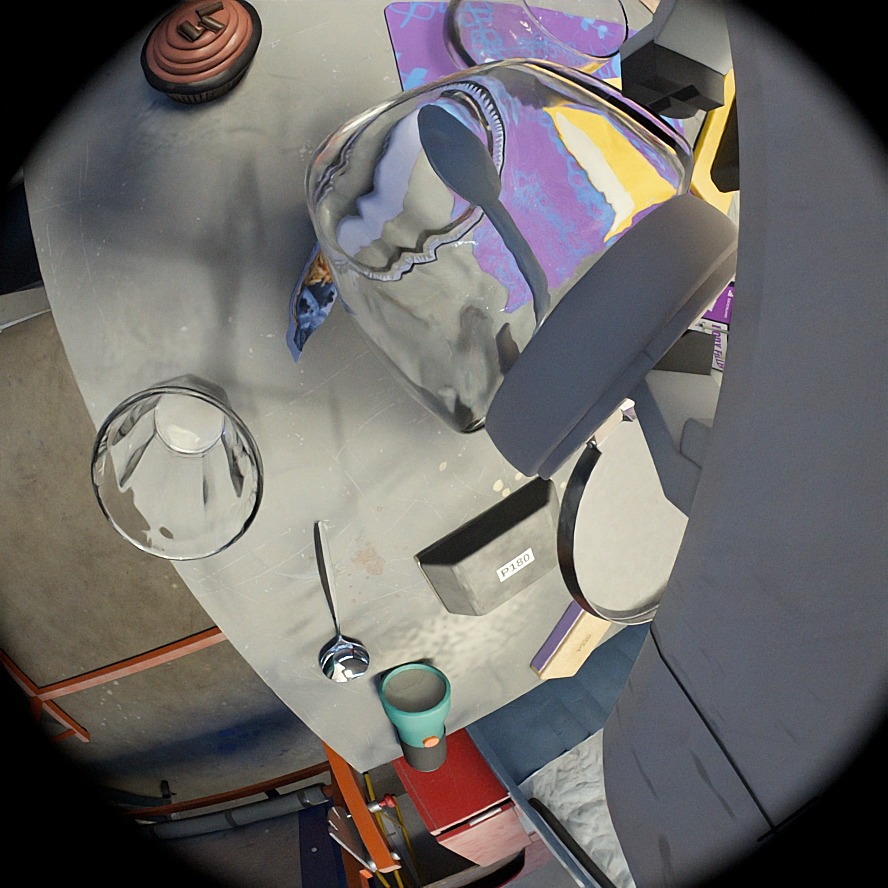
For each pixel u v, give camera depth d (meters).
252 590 0.290
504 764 0.461
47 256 0.159
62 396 0.826
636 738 0.054
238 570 0.281
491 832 0.504
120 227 0.178
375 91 0.213
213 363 0.232
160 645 1.163
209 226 0.204
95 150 0.151
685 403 0.073
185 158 0.182
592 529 0.138
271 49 0.175
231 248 0.215
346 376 0.273
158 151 0.172
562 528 0.130
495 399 0.081
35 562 0.875
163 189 0.183
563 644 0.454
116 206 0.172
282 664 0.324
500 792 0.492
